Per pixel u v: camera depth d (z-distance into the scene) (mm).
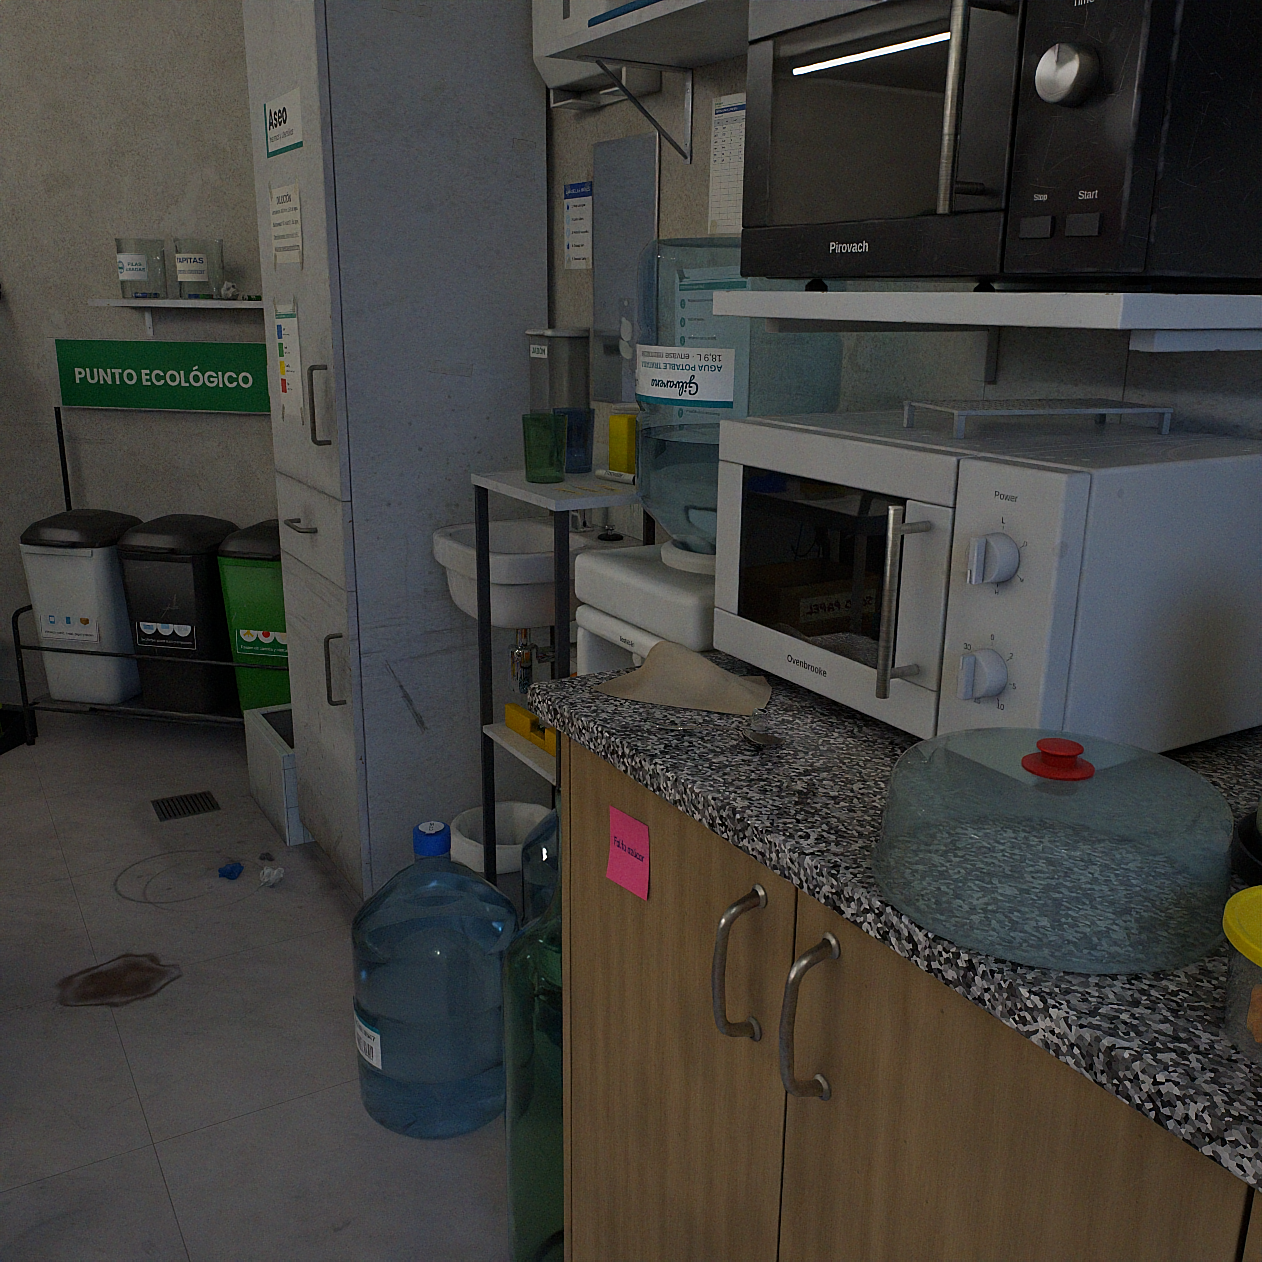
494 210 2299
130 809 3130
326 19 2068
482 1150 1898
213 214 3350
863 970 910
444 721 2506
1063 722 982
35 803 3160
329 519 2369
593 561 1647
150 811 3119
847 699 1164
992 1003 740
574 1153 1427
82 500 3682
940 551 1032
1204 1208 674
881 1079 908
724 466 1290
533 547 2394
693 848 1101
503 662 2544
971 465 989
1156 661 1021
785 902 986
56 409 3575
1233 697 1093
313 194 2190
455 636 2472
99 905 2640
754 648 1286
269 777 3001
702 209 1944
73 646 3480
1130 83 842
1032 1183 787
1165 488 972
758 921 1024
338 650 2434
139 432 3578
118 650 3489
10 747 3522
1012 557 953
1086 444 1082
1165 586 1003
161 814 3095
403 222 2216
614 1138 1327
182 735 3654
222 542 3314
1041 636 949
